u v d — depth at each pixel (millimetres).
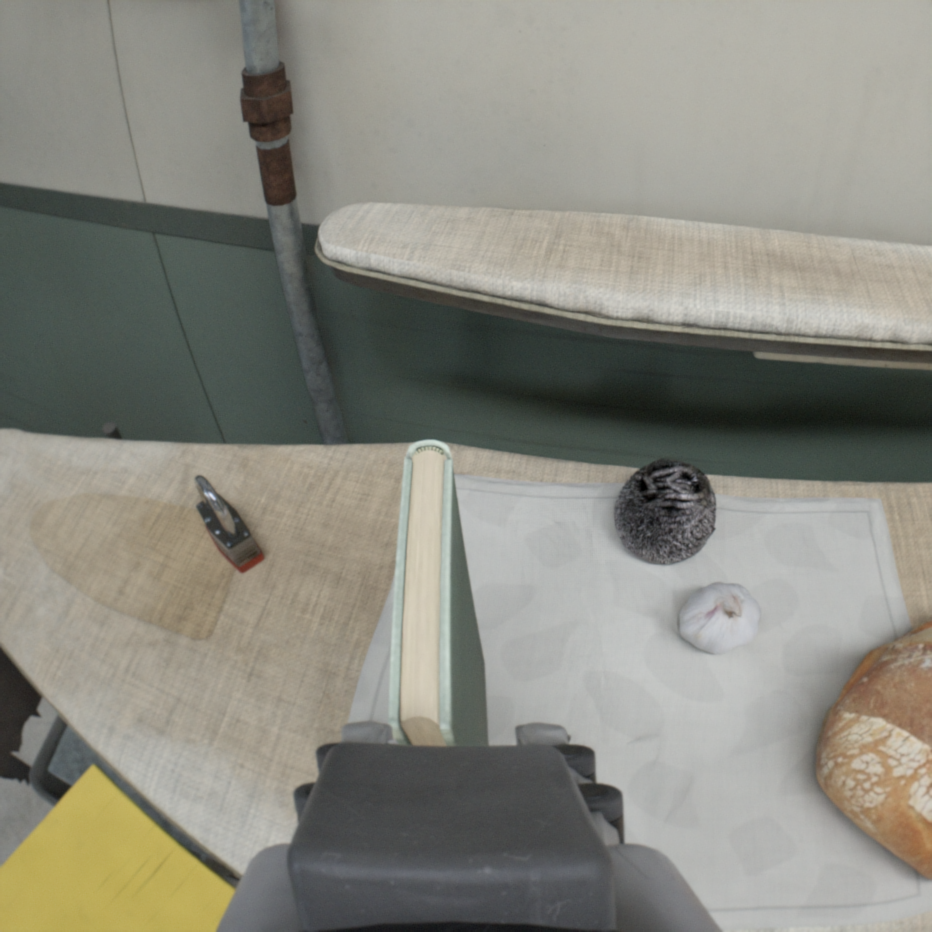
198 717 315
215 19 536
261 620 390
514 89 547
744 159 557
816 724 354
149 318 727
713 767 331
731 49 514
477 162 582
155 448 501
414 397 727
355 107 567
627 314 455
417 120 568
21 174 647
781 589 448
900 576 454
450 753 72
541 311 462
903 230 572
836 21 494
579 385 692
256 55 483
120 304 724
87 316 747
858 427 689
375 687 363
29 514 409
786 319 447
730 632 385
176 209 638
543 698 371
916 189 552
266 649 372
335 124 577
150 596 382
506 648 401
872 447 703
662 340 469
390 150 584
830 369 653
